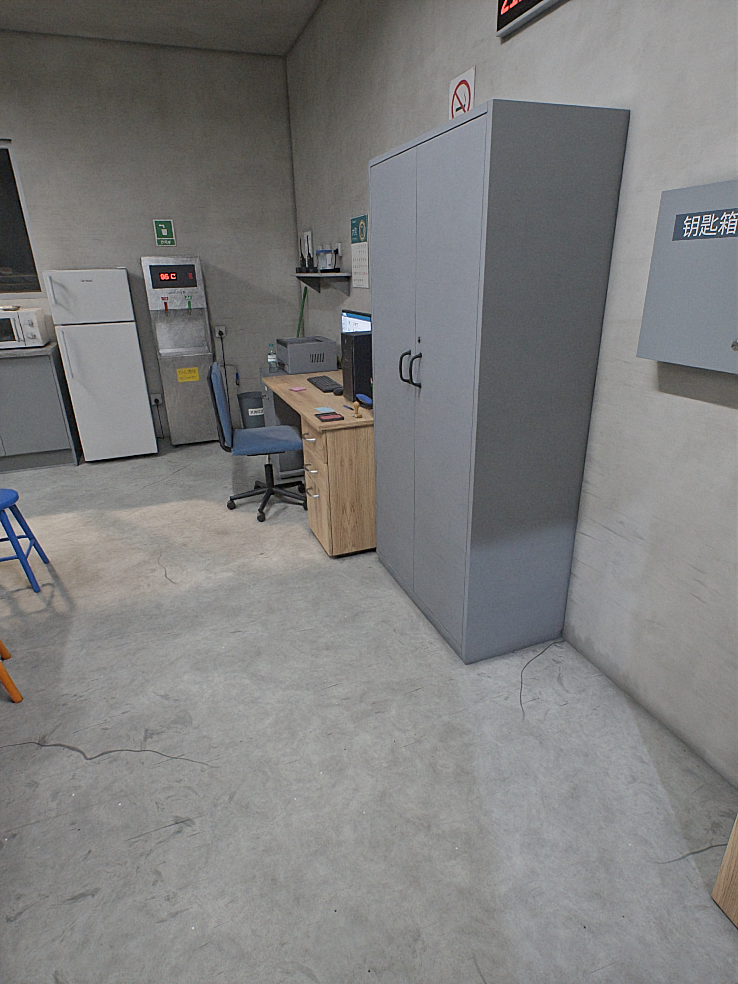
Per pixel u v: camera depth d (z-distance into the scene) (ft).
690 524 5.224
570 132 4.992
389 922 4.221
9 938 4.189
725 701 5.170
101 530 10.848
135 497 12.405
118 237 14.754
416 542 7.697
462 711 6.195
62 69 13.193
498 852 4.700
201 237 15.440
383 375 7.868
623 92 5.169
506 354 5.557
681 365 5.049
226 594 8.574
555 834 4.834
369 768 5.524
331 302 14.294
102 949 4.104
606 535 6.289
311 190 14.389
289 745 5.818
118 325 13.640
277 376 12.546
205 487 12.864
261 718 6.180
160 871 4.628
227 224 15.555
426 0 8.005
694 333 4.585
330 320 14.610
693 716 5.543
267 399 13.711
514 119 4.776
